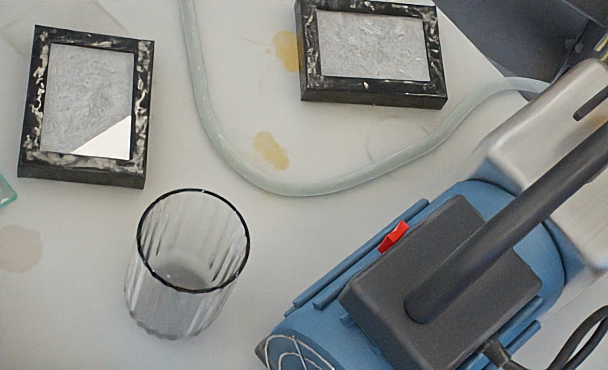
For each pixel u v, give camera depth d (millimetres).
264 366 721
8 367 680
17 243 716
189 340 716
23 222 723
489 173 680
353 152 808
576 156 578
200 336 719
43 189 736
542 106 692
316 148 801
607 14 1408
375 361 600
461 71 864
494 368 656
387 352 591
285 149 795
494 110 855
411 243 598
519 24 1557
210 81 804
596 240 658
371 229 784
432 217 609
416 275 590
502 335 641
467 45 876
